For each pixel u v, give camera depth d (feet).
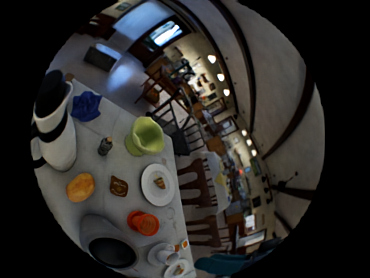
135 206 0.808
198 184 2.460
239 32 1.960
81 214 0.255
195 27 5.204
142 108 5.799
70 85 0.166
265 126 7.250
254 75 4.660
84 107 0.636
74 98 0.564
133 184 0.957
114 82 4.277
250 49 2.752
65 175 0.313
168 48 7.720
